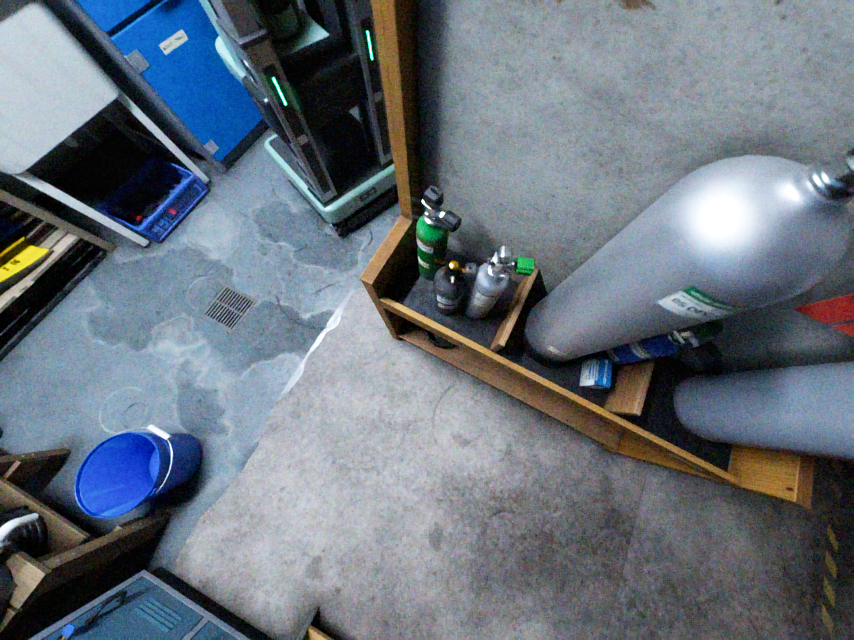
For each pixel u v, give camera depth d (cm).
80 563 90.9
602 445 140.1
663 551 128.5
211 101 146.8
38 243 136.7
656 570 126.2
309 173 120.4
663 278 36.8
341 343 147.1
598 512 131.5
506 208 67.6
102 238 155.8
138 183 166.9
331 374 142.3
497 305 92.2
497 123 50.4
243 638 103.9
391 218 170.0
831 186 26.3
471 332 89.0
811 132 33.3
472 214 75.5
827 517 136.6
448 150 60.7
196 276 152.6
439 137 58.9
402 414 138.8
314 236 163.6
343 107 110.4
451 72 46.5
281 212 166.9
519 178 58.4
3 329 138.8
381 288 85.0
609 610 121.0
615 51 35.1
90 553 92.7
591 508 131.8
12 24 89.5
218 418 133.3
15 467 108.3
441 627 116.1
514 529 127.6
